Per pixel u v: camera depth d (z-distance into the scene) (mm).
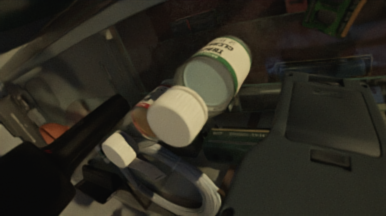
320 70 631
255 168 86
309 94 118
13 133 520
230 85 126
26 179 150
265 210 70
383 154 77
